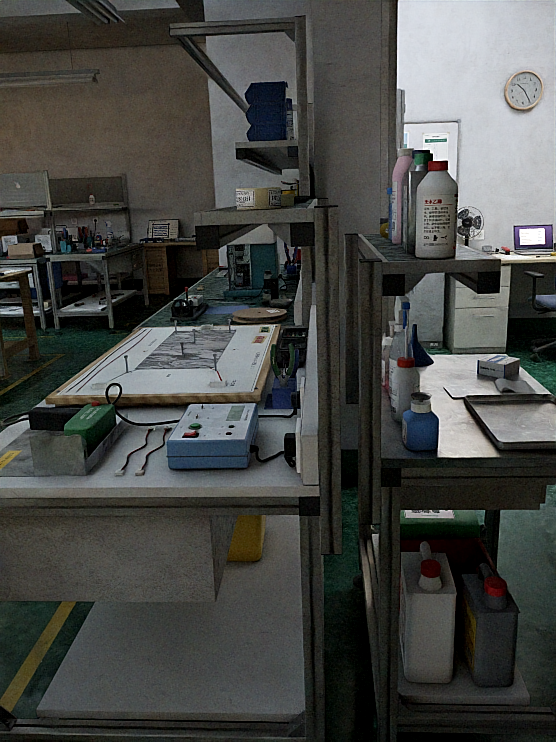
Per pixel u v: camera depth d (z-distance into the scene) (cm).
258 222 106.0
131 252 714.5
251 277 340.3
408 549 185.9
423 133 535.8
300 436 118.7
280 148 243.4
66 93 885.0
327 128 259.0
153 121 888.3
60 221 932.6
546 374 453.4
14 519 129.7
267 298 318.6
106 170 909.6
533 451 125.1
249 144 243.4
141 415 160.1
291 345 157.9
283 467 126.7
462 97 527.9
